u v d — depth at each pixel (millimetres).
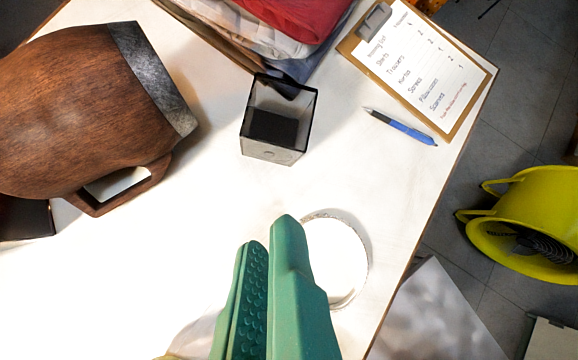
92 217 236
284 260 75
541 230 768
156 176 244
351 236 290
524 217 844
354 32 329
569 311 1153
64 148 164
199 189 273
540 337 1013
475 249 1131
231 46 292
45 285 238
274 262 77
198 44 299
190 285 257
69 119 153
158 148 205
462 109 336
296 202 287
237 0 227
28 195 178
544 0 1442
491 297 1106
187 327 251
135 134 177
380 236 296
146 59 164
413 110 326
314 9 217
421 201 311
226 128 288
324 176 297
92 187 257
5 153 152
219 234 269
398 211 304
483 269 1121
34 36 272
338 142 306
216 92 293
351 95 319
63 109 149
